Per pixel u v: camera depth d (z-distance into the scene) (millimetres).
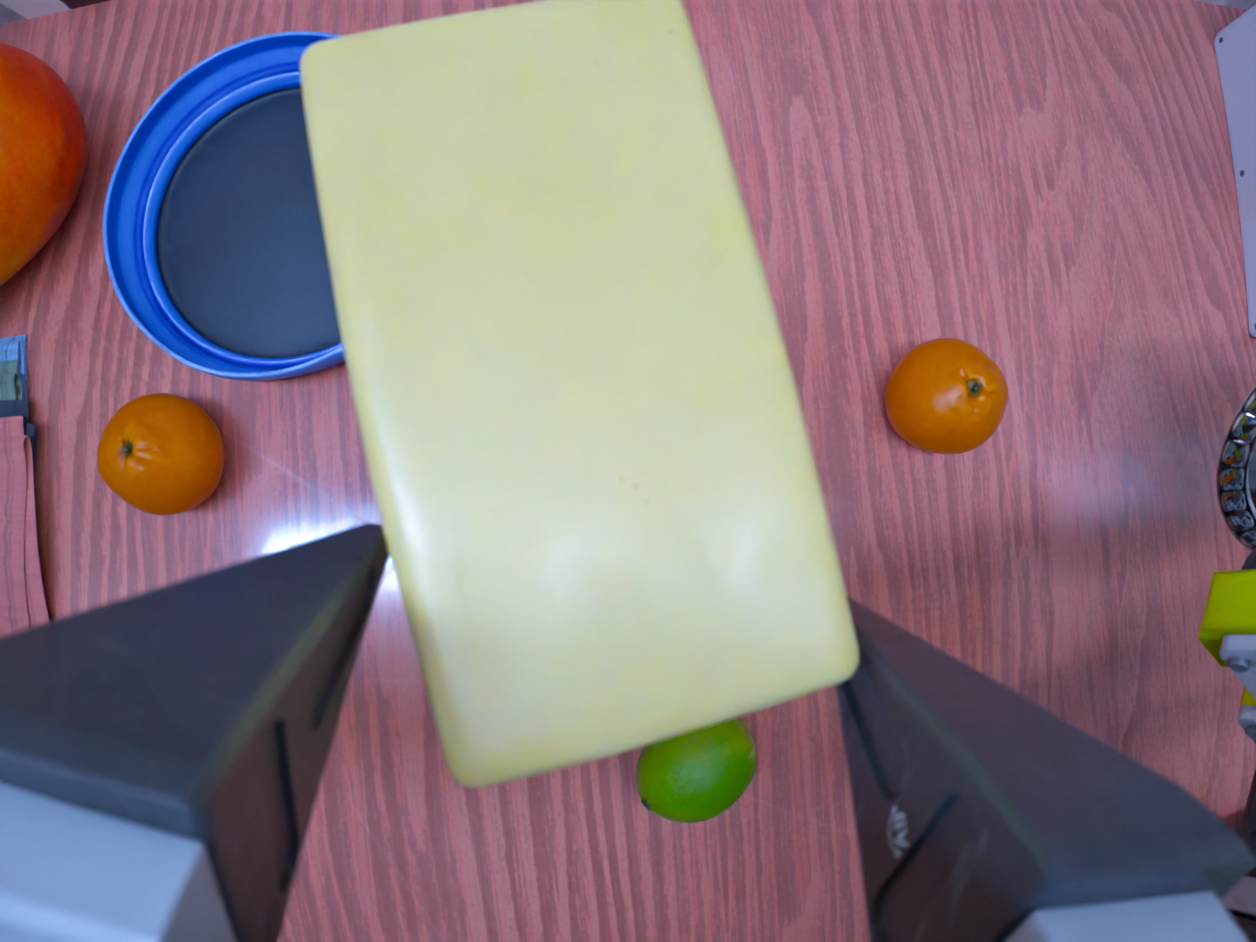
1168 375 380
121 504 331
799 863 339
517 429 85
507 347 86
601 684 84
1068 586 363
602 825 335
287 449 341
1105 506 369
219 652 60
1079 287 381
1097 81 397
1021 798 60
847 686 97
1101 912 51
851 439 362
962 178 381
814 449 360
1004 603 360
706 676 85
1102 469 371
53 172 288
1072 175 388
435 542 83
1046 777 64
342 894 321
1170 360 382
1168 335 383
